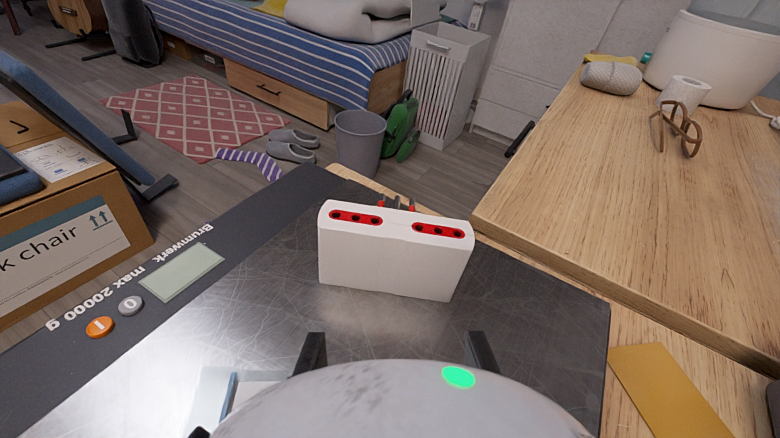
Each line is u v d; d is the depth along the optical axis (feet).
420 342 0.547
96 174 3.147
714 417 0.632
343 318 0.561
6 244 2.810
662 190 1.215
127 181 4.113
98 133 3.097
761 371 0.780
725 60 1.774
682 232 1.047
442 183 5.603
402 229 0.527
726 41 1.740
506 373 0.527
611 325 0.760
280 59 5.889
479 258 0.699
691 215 1.121
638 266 0.911
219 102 6.636
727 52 1.756
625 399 0.641
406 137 6.046
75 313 0.526
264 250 0.645
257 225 0.707
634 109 1.780
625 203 1.125
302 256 0.646
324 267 0.573
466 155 6.357
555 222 1.006
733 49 1.738
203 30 6.571
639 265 0.915
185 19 6.698
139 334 0.514
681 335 0.764
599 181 1.207
